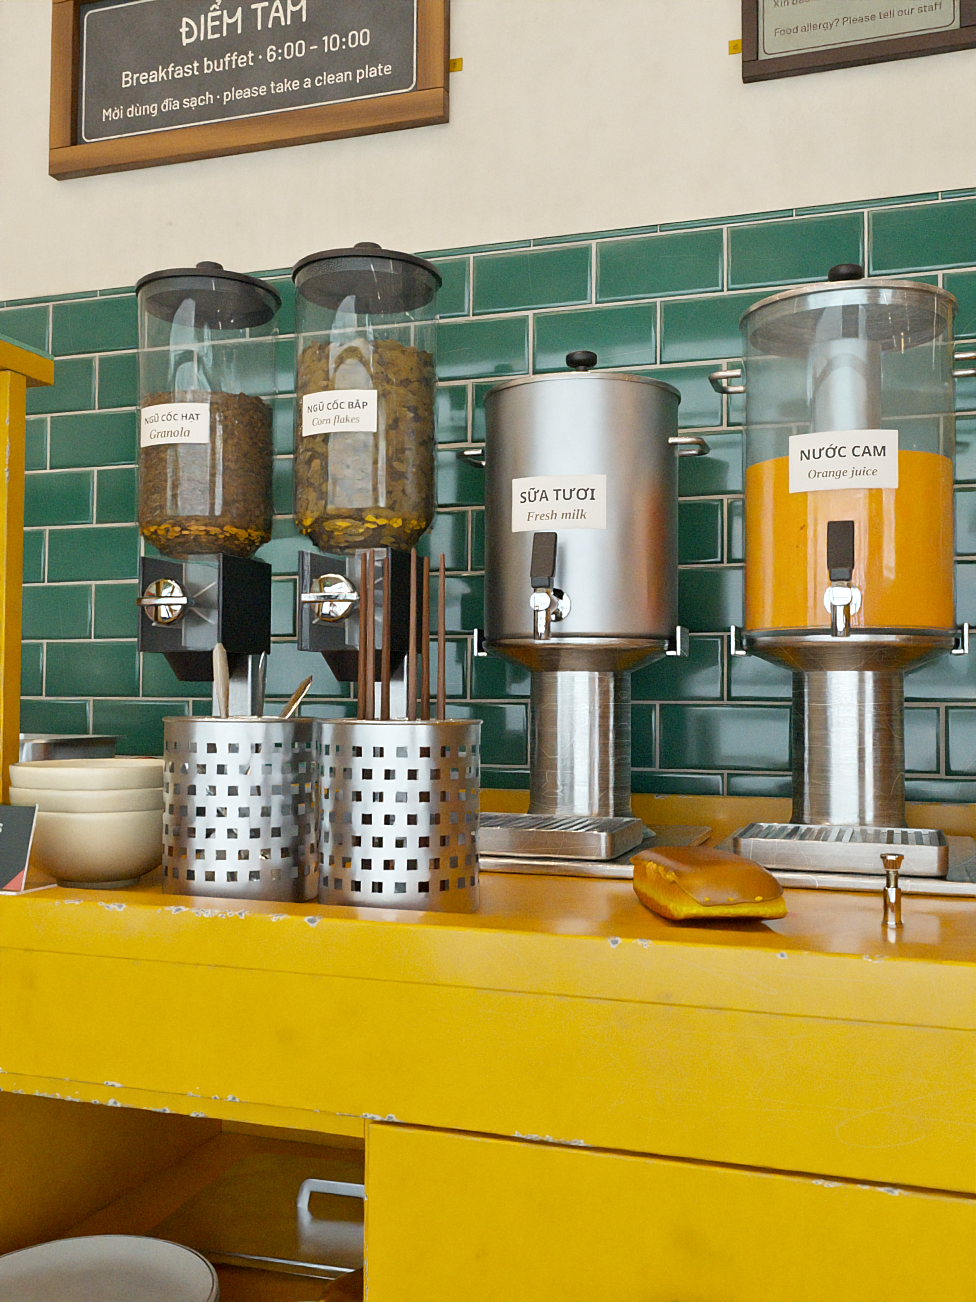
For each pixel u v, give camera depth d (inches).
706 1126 25.95
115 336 64.44
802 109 53.57
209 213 62.87
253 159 62.16
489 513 47.03
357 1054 28.53
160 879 37.95
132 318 64.15
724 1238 25.74
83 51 65.33
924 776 51.15
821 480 41.69
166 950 30.21
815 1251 25.16
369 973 28.49
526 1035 27.27
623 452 44.70
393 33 59.61
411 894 30.87
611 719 46.28
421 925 28.16
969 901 34.73
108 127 64.67
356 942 28.62
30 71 66.74
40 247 66.14
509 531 45.69
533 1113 27.15
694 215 54.92
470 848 32.03
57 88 65.08
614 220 56.08
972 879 35.78
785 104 53.81
